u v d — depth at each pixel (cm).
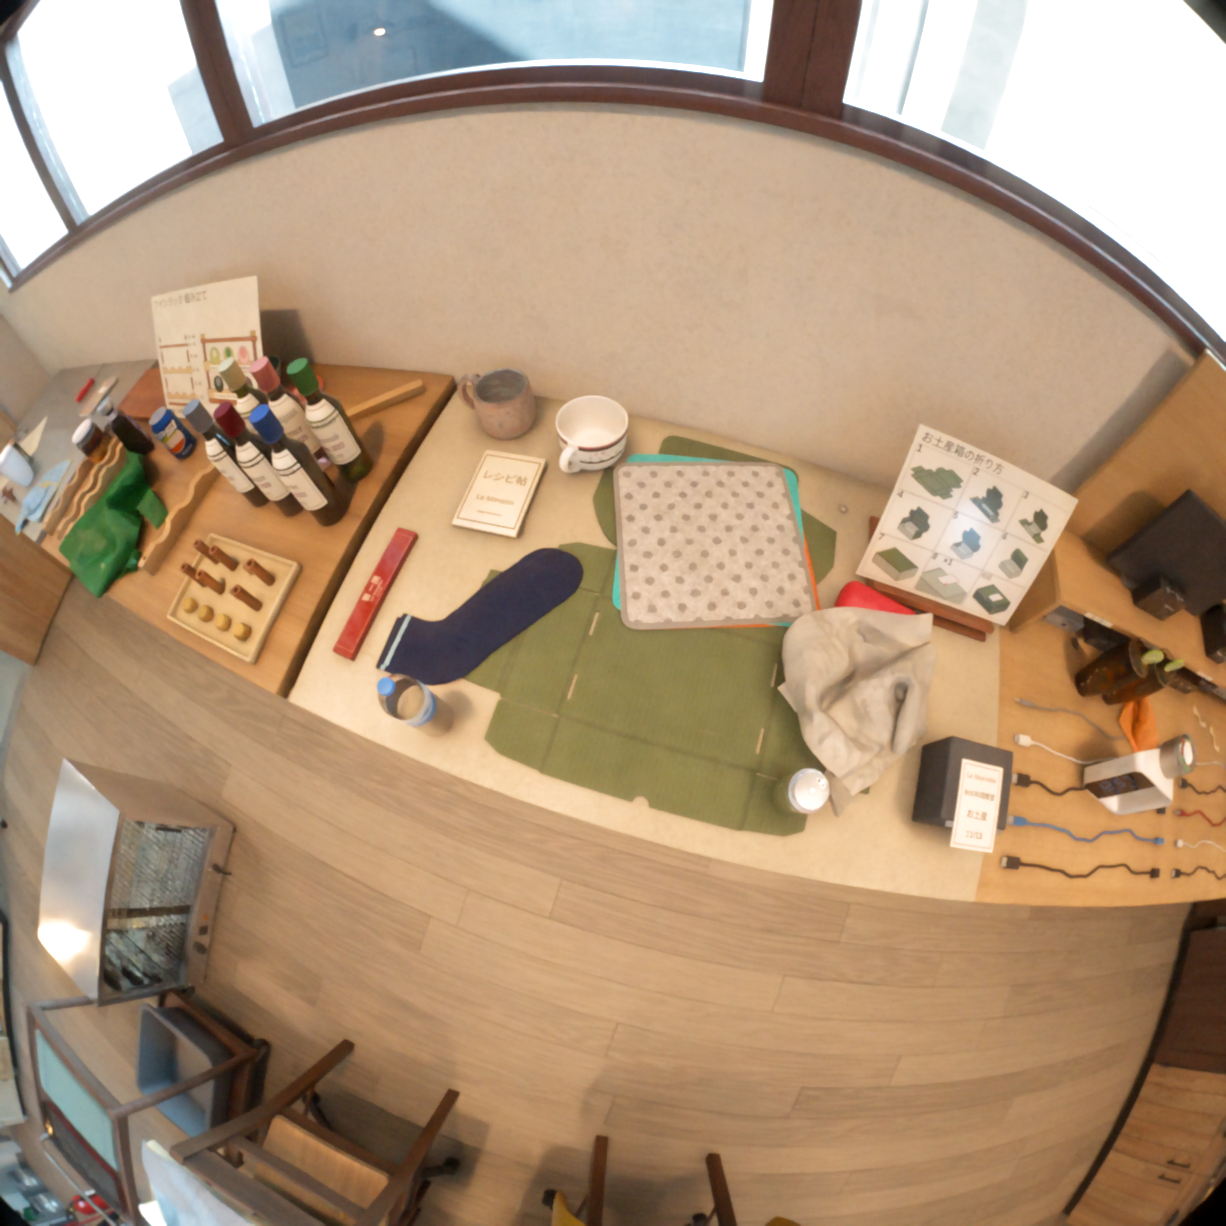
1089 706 63.4
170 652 149.0
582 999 110.2
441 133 43.0
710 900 121.0
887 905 117.0
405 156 46.5
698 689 64.7
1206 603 47.2
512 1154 87.5
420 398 84.1
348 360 89.2
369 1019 104.7
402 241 60.5
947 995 102.6
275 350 89.8
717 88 34.2
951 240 38.2
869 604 62.8
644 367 74.2
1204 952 67.0
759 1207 74.9
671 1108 95.1
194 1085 58.1
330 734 138.9
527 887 123.0
